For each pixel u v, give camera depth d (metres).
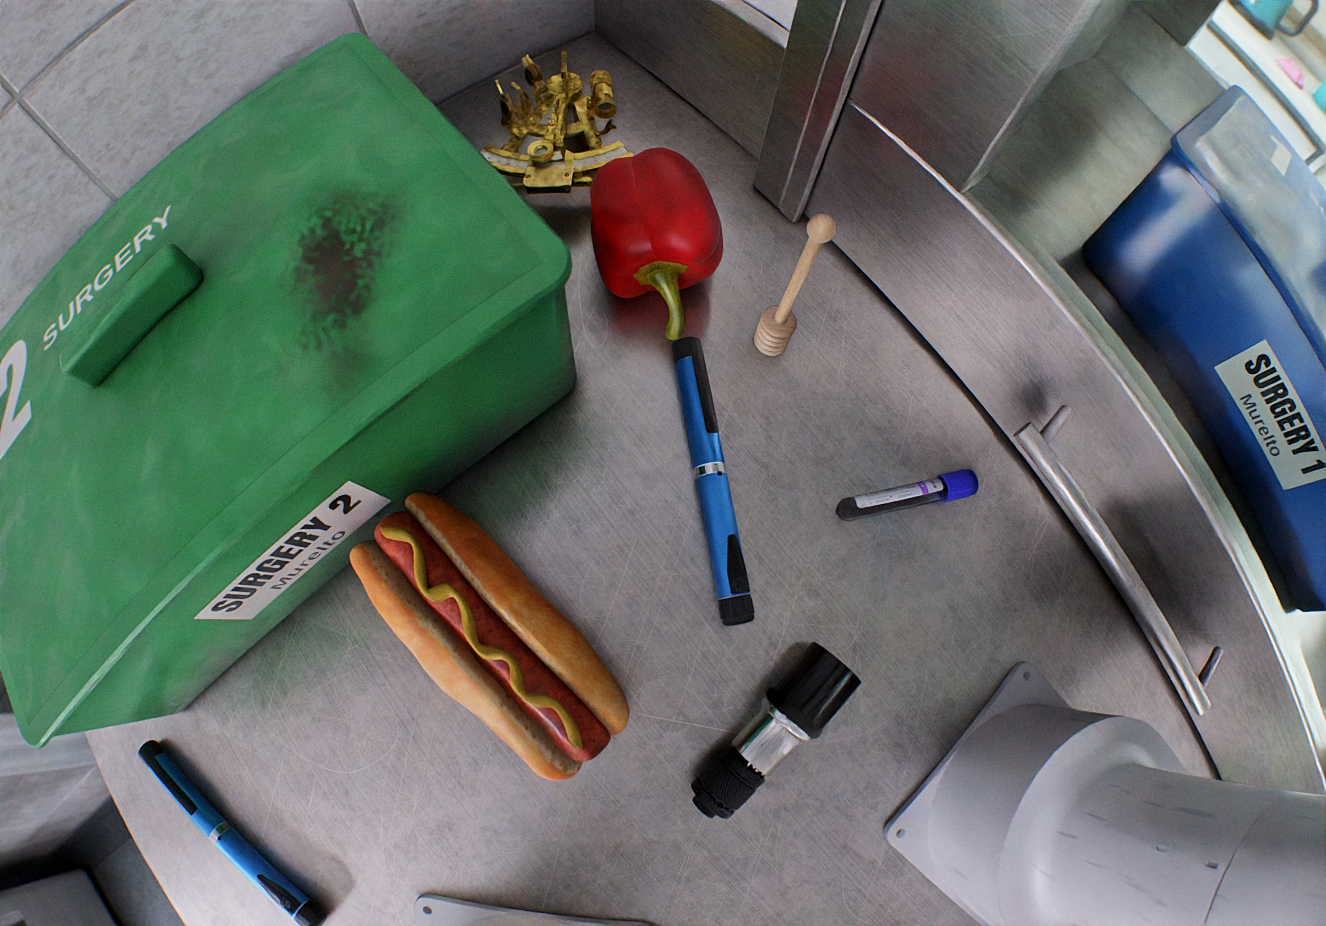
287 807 0.237
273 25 0.225
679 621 0.279
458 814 0.246
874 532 0.297
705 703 0.269
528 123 0.332
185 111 0.225
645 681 0.271
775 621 0.282
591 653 0.247
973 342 0.290
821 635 0.281
